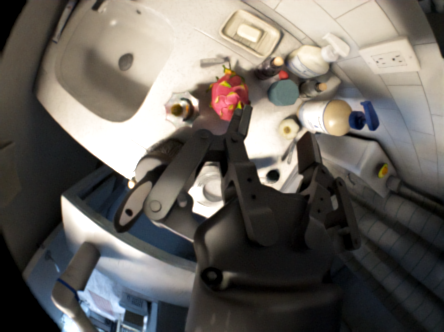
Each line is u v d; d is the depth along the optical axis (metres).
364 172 0.568
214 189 0.329
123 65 0.360
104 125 0.272
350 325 0.720
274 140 0.385
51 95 0.186
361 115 0.226
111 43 0.335
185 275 0.419
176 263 0.419
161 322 0.599
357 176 0.638
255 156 0.382
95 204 0.739
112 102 0.369
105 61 0.346
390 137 0.471
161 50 0.398
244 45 0.311
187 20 0.272
